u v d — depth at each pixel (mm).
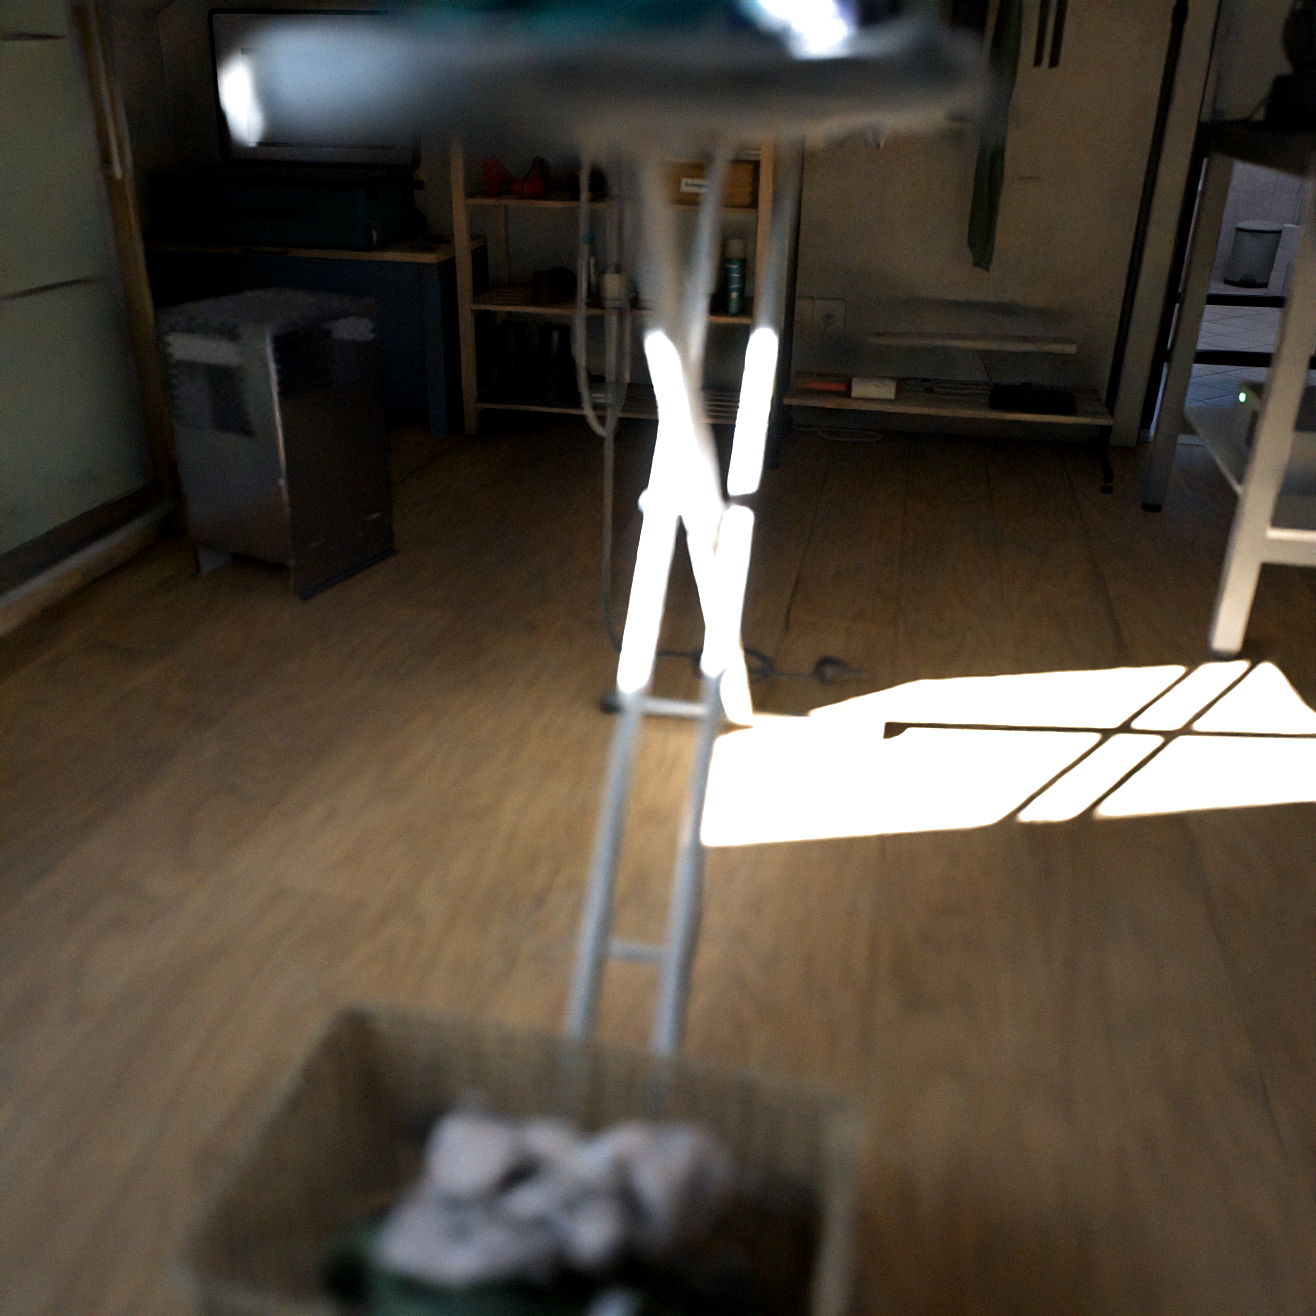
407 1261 798
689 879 1120
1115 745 1778
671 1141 839
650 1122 949
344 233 2960
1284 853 1536
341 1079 965
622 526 2600
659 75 477
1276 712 1879
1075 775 1700
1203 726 1835
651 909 1413
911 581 2342
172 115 3380
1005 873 1488
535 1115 973
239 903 1411
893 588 2309
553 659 2008
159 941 1349
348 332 2189
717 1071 918
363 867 1478
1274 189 5779
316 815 1579
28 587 2064
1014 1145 1109
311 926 1375
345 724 1799
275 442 2090
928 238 3118
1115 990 1300
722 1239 976
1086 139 2952
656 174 811
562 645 2057
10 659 1977
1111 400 2924
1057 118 2946
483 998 1273
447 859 1496
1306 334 1810
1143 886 1468
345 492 2271
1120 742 1786
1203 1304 968
